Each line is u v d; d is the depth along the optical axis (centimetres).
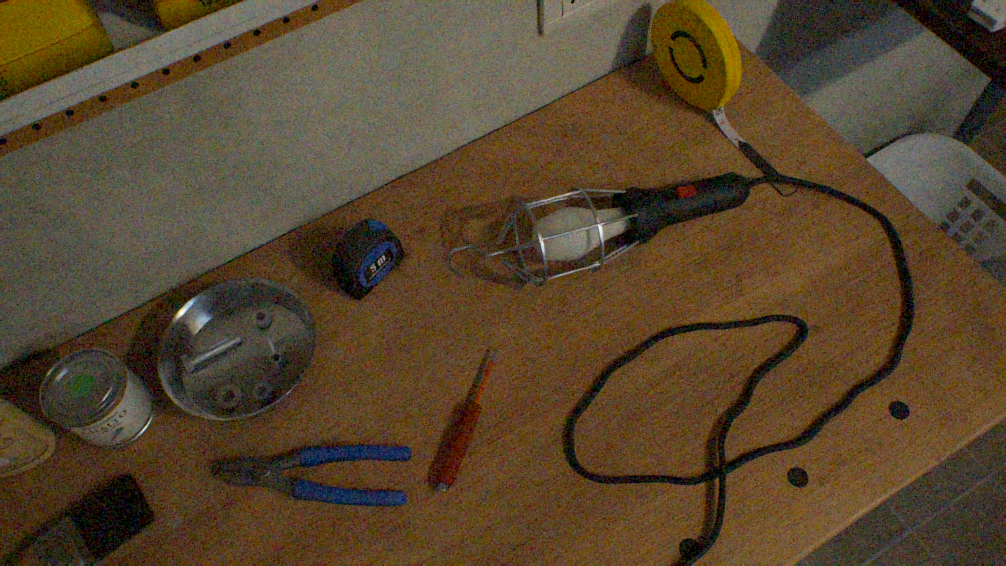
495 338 81.1
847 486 72.5
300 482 73.4
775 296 82.1
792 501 72.0
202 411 77.2
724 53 84.4
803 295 82.0
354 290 81.6
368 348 81.2
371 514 73.1
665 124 93.5
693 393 77.4
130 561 72.1
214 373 79.3
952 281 82.0
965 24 88.1
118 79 50.5
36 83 49.8
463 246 80.1
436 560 70.9
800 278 82.9
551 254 80.0
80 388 72.9
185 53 51.6
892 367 77.1
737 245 85.2
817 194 87.9
